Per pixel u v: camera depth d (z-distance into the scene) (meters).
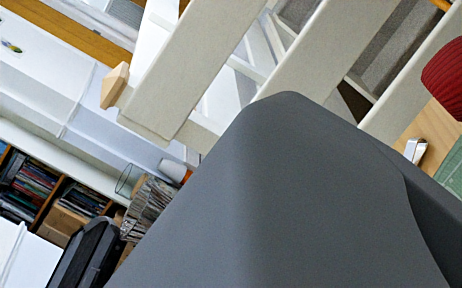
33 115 3.907
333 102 3.058
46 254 2.811
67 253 2.425
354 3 1.691
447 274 0.080
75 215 3.951
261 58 3.426
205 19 1.753
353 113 5.509
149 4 3.158
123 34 5.474
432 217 0.085
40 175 3.906
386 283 0.051
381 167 0.085
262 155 0.061
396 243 0.059
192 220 0.063
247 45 3.546
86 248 2.175
